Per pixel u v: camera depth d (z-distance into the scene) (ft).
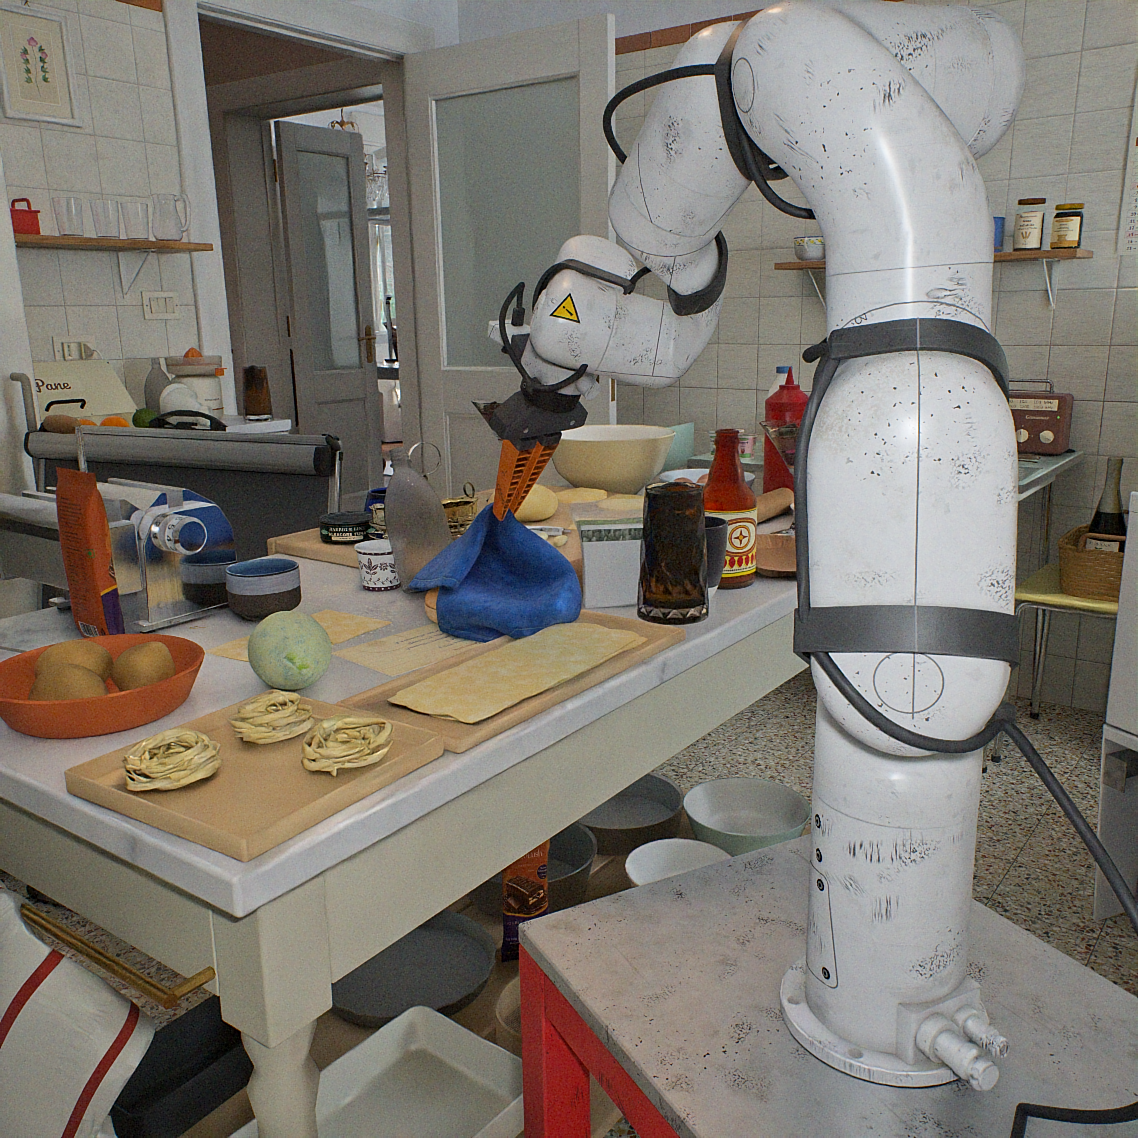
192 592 3.972
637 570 4.068
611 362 2.936
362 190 17.961
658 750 3.894
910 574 1.608
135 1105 4.286
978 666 1.629
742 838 5.677
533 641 3.567
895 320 1.601
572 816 3.484
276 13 10.918
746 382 11.682
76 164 9.511
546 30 11.121
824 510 1.650
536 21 12.356
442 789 2.680
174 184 10.282
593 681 3.239
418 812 2.618
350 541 4.937
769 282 11.288
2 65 8.895
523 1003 2.595
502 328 3.305
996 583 1.604
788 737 9.699
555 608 3.686
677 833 6.331
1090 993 2.288
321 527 4.980
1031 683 10.514
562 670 3.286
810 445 1.668
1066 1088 2.019
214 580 4.042
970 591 1.601
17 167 9.118
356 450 18.616
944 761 1.945
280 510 6.269
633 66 11.732
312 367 17.586
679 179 2.310
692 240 2.471
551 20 12.234
